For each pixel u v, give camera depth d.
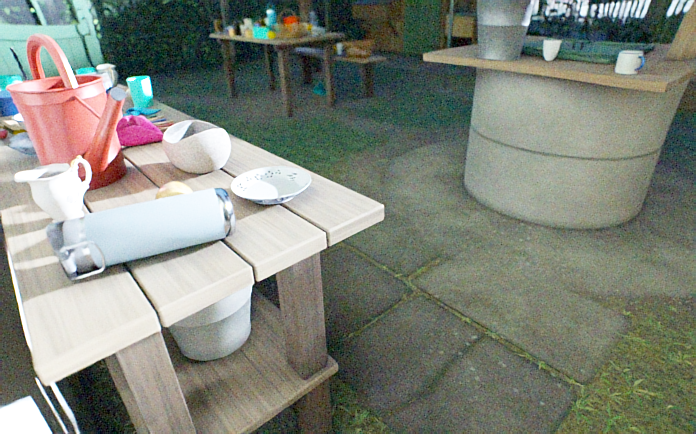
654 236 2.061
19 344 0.660
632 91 1.809
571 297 1.689
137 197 0.808
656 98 1.850
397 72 6.274
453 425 1.213
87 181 0.753
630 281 1.759
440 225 2.230
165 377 0.685
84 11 3.353
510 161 2.180
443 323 1.587
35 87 0.840
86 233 0.555
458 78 5.704
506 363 1.407
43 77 0.883
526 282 1.785
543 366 1.389
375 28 8.364
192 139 0.841
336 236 0.689
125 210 0.586
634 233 2.093
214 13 7.105
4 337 0.586
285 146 3.458
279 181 0.830
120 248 0.571
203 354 0.993
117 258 0.579
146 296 0.560
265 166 0.930
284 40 3.835
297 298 0.833
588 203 2.080
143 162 0.978
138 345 0.631
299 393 0.922
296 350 0.918
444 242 2.082
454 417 1.236
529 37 2.839
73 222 0.562
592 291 1.717
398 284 1.802
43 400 0.658
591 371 1.359
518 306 1.654
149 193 0.823
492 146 2.254
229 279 0.573
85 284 0.566
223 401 0.901
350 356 1.459
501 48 1.973
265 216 0.723
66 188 0.689
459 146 3.308
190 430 0.762
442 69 6.350
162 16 6.252
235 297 0.947
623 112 1.855
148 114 1.361
